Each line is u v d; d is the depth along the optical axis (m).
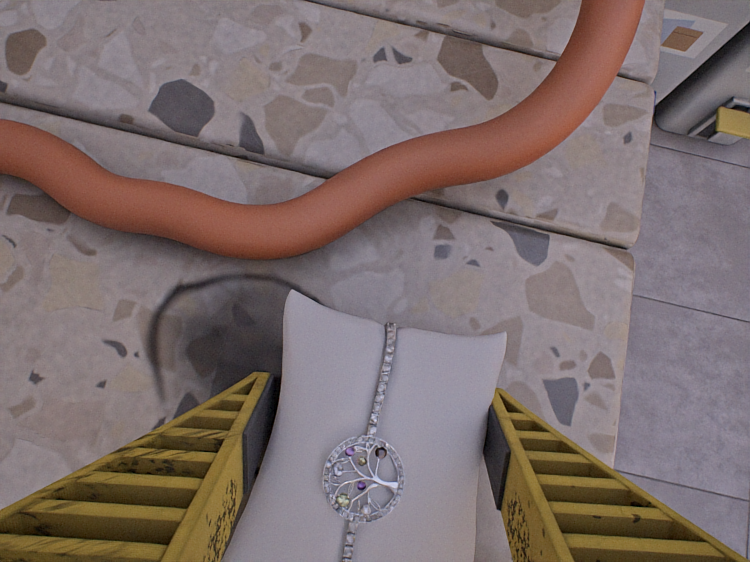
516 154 0.135
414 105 0.169
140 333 0.147
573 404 0.151
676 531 0.091
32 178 0.143
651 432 0.992
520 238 0.161
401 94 0.169
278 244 0.138
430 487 0.117
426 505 0.116
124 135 0.161
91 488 0.091
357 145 0.164
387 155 0.140
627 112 0.174
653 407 1.002
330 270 0.155
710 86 0.977
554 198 0.165
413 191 0.143
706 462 0.986
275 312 0.151
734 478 0.983
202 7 0.171
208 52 0.168
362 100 0.168
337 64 0.170
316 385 0.121
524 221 0.165
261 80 0.167
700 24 0.845
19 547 0.076
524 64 0.175
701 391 1.016
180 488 0.090
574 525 0.092
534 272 0.159
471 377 0.126
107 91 0.163
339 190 0.139
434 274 0.157
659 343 1.031
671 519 0.091
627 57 0.178
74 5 0.168
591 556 0.084
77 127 0.160
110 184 0.140
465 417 0.123
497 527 0.142
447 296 0.156
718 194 1.112
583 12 0.132
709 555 0.083
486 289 0.157
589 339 0.156
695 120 1.077
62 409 0.141
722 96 0.993
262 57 0.169
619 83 0.176
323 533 0.113
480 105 0.171
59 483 0.089
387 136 0.166
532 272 0.159
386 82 0.170
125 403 0.143
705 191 1.112
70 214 0.153
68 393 0.142
